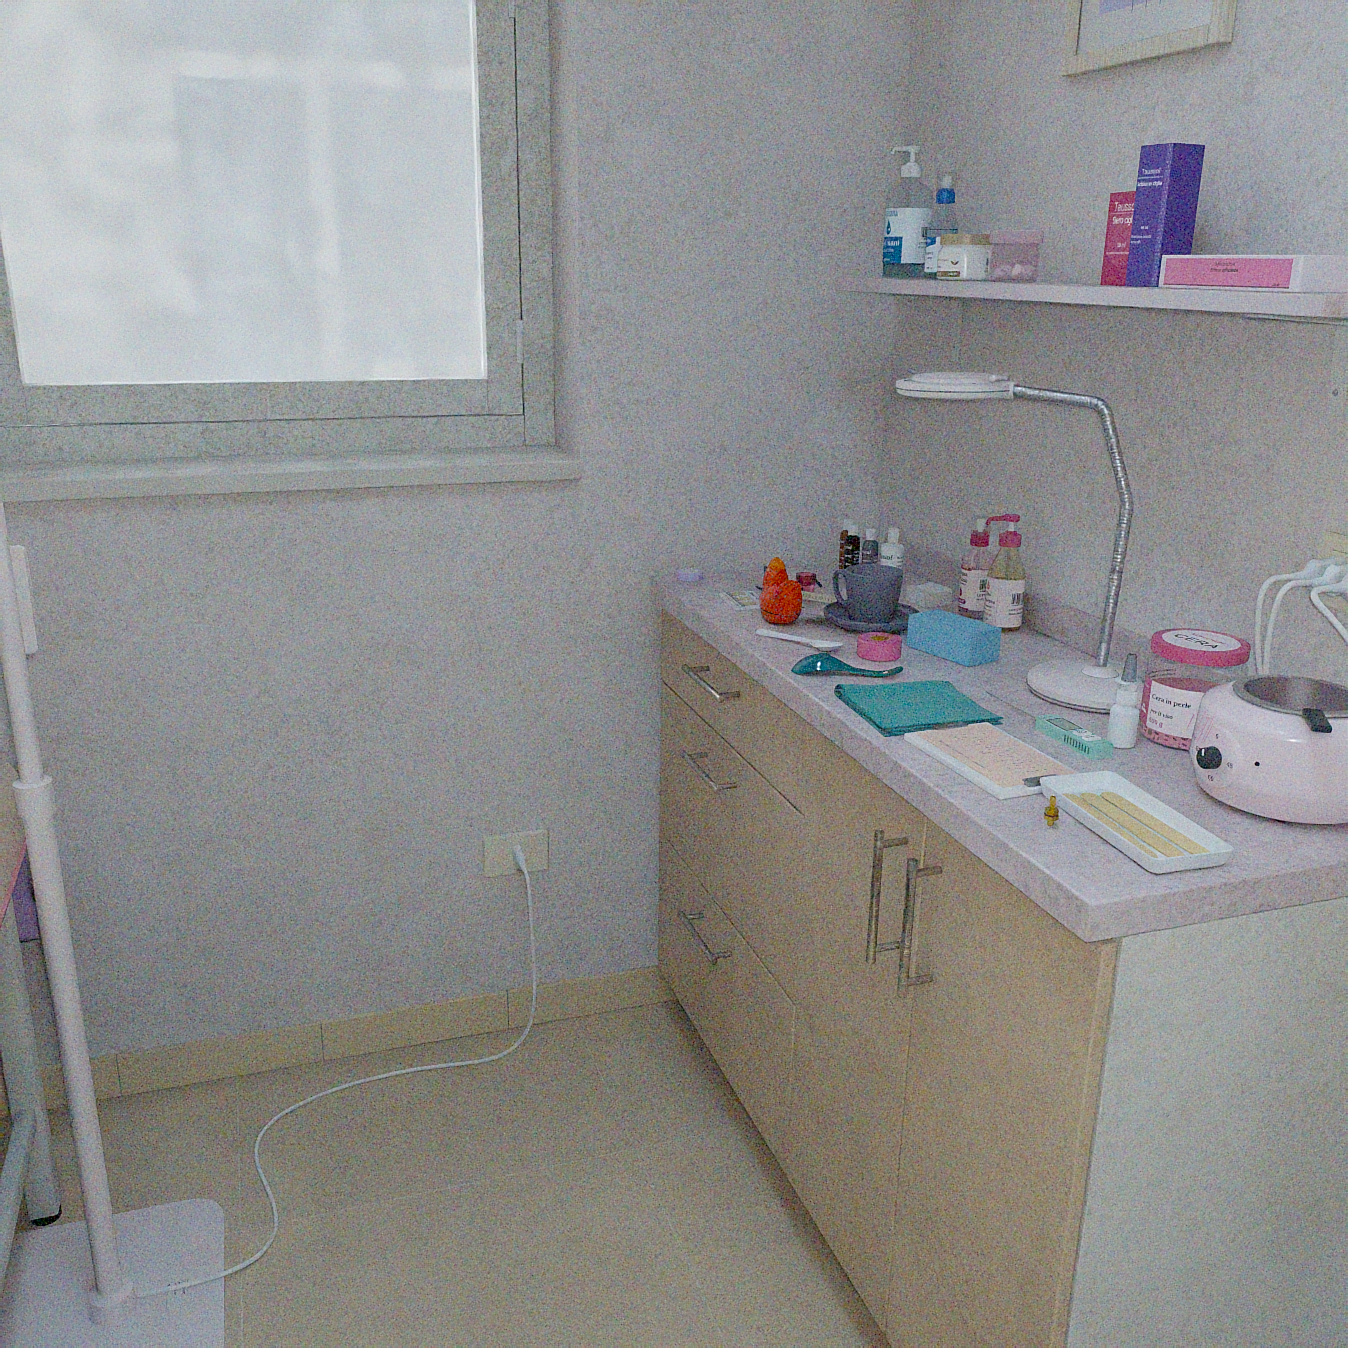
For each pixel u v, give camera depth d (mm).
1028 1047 1199
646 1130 2084
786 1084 1798
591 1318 1712
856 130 2074
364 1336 1679
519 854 2220
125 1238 1825
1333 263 1204
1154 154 1407
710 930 2058
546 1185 1957
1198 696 1363
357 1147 2035
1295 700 1294
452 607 2093
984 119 1881
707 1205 1920
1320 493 1355
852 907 1540
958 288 1693
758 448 2183
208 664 1995
